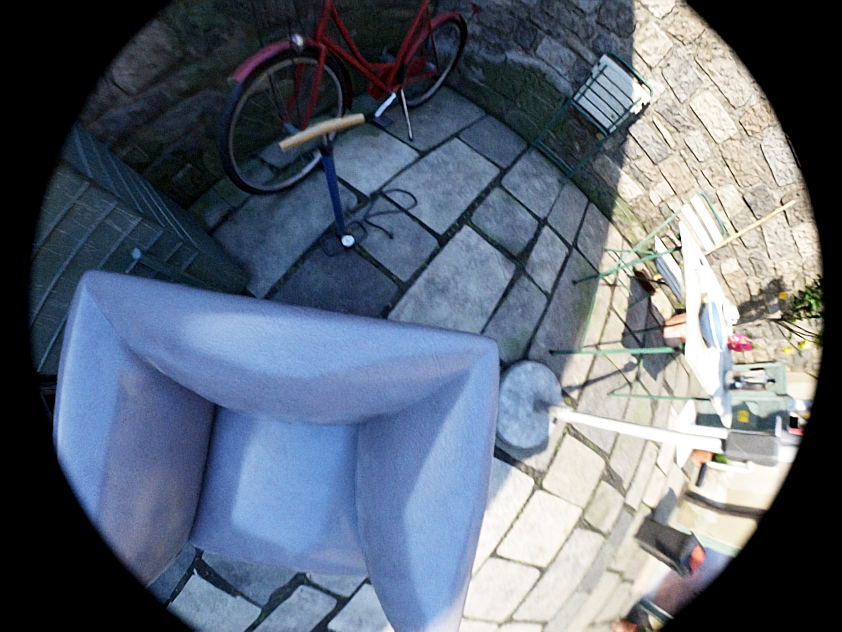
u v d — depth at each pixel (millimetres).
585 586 842
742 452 202
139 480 171
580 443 1076
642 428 466
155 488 190
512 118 1498
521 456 977
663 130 872
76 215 183
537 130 1467
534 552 856
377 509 256
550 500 953
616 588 873
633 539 1011
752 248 827
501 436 944
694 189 966
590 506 998
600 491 1037
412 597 194
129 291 175
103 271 169
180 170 687
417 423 276
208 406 335
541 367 1047
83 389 135
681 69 554
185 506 241
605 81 863
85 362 143
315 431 404
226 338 211
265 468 345
